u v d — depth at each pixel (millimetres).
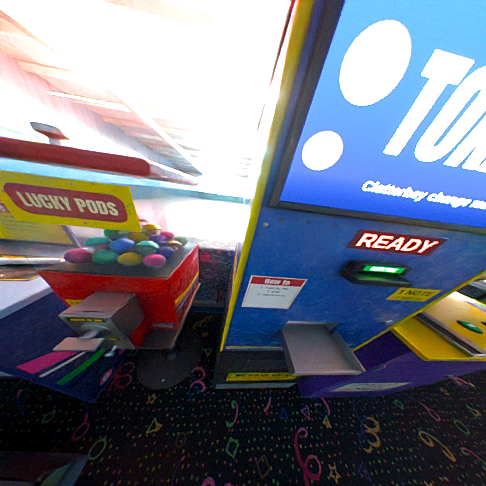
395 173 148
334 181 150
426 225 183
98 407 653
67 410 634
